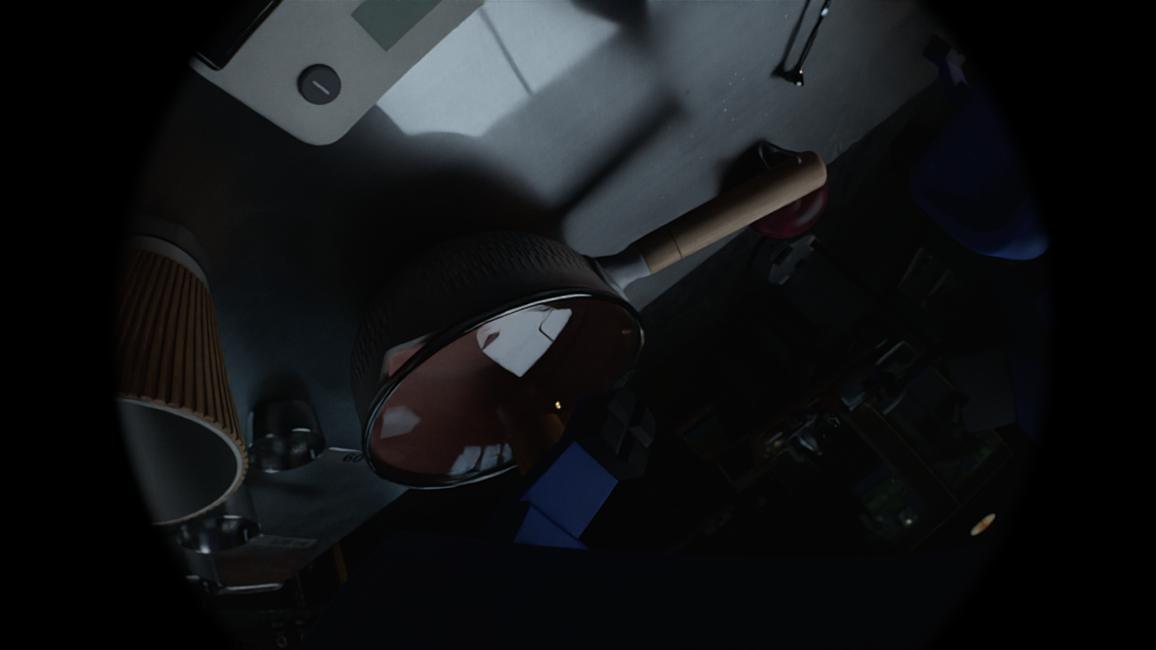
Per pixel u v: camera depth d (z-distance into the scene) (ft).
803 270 9.592
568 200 0.977
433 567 0.269
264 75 0.458
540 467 0.330
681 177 1.119
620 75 0.805
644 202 1.117
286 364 0.889
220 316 0.723
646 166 1.024
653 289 1.470
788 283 9.681
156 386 0.392
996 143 0.518
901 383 6.108
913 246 13.476
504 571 0.221
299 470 1.181
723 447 13.111
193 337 0.504
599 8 0.685
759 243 7.446
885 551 15.974
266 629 4.763
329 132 0.577
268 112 0.500
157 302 0.477
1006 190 0.521
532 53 0.690
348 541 7.681
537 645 0.169
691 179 1.145
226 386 0.528
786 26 0.905
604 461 0.338
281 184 0.629
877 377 6.594
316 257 0.754
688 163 1.092
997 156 0.521
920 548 15.520
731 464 19.813
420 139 0.702
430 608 0.237
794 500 18.177
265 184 0.615
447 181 0.787
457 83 0.665
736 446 18.821
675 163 1.068
